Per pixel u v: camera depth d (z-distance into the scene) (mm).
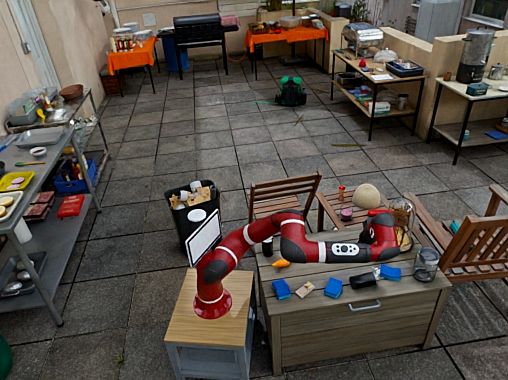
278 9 7679
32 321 2471
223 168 3996
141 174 4002
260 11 7433
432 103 3995
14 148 2763
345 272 1954
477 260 1985
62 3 4829
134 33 6523
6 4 3412
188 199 2725
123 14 7319
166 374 2103
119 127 5111
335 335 1939
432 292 1853
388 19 11840
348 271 1958
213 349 1944
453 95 3976
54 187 3661
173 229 3183
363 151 4118
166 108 5607
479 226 1727
